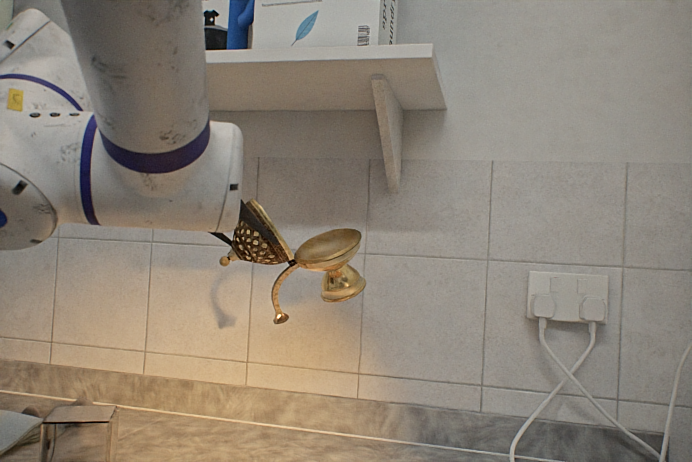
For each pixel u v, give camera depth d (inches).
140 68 14.92
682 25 35.66
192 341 42.19
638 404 35.27
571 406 36.14
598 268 36.10
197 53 15.90
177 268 42.70
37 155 18.93
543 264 36.85
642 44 36.14
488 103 38.15
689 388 34.67
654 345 35.20
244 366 41.20
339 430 38.92
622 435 34.94
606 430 35.15
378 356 39.03
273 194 41.21
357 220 39.74
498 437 36.57
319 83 34.20
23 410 38.05
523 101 37.65
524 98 37.64
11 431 32.98
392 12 34.50
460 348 37.82
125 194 19.51
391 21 34.38
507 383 37.06
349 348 39.51
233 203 20.20
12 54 21.09
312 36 33.14
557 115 37.13
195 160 19.08
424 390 38.24
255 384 40.95
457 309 37.96
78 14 13.79
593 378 35.91
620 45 36.43
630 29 36.33
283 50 30.63
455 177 38.33
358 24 32.32
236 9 35.86
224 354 41.58
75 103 21.71
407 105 38.05
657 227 35.42
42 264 45.37
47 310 45.10
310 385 40.03
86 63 15.24
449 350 37.98
